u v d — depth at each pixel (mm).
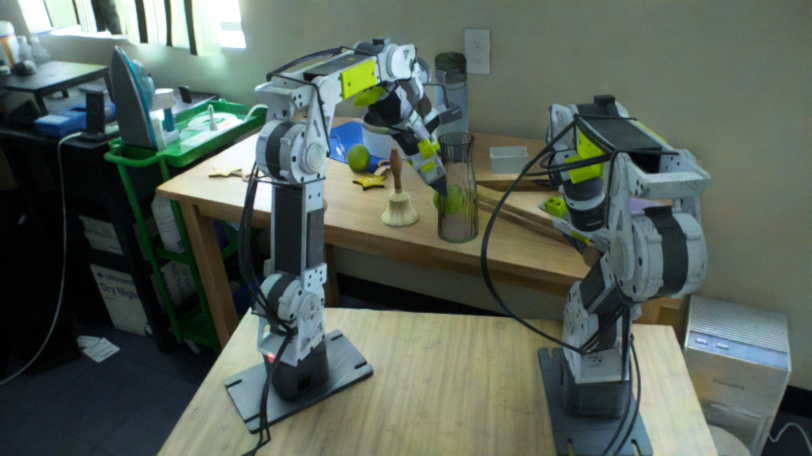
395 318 1058
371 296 2182
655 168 637
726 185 1430
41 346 1986
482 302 1959
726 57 1298
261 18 1799
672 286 571
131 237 1775
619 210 591
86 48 2220
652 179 548
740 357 1325
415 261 1224
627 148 626
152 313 1903
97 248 1972
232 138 1669
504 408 863
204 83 2037
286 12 1749
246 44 1873
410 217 1203
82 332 2131
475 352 970
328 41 1733
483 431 828
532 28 1454
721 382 1369
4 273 1937
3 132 1758
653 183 542
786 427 1610
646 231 566
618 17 1356
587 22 1391
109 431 1720
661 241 558
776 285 1495
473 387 902
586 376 793
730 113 1349
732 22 1262
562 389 860
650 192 546
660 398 864
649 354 945
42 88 1714
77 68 1888
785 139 1325
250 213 782
